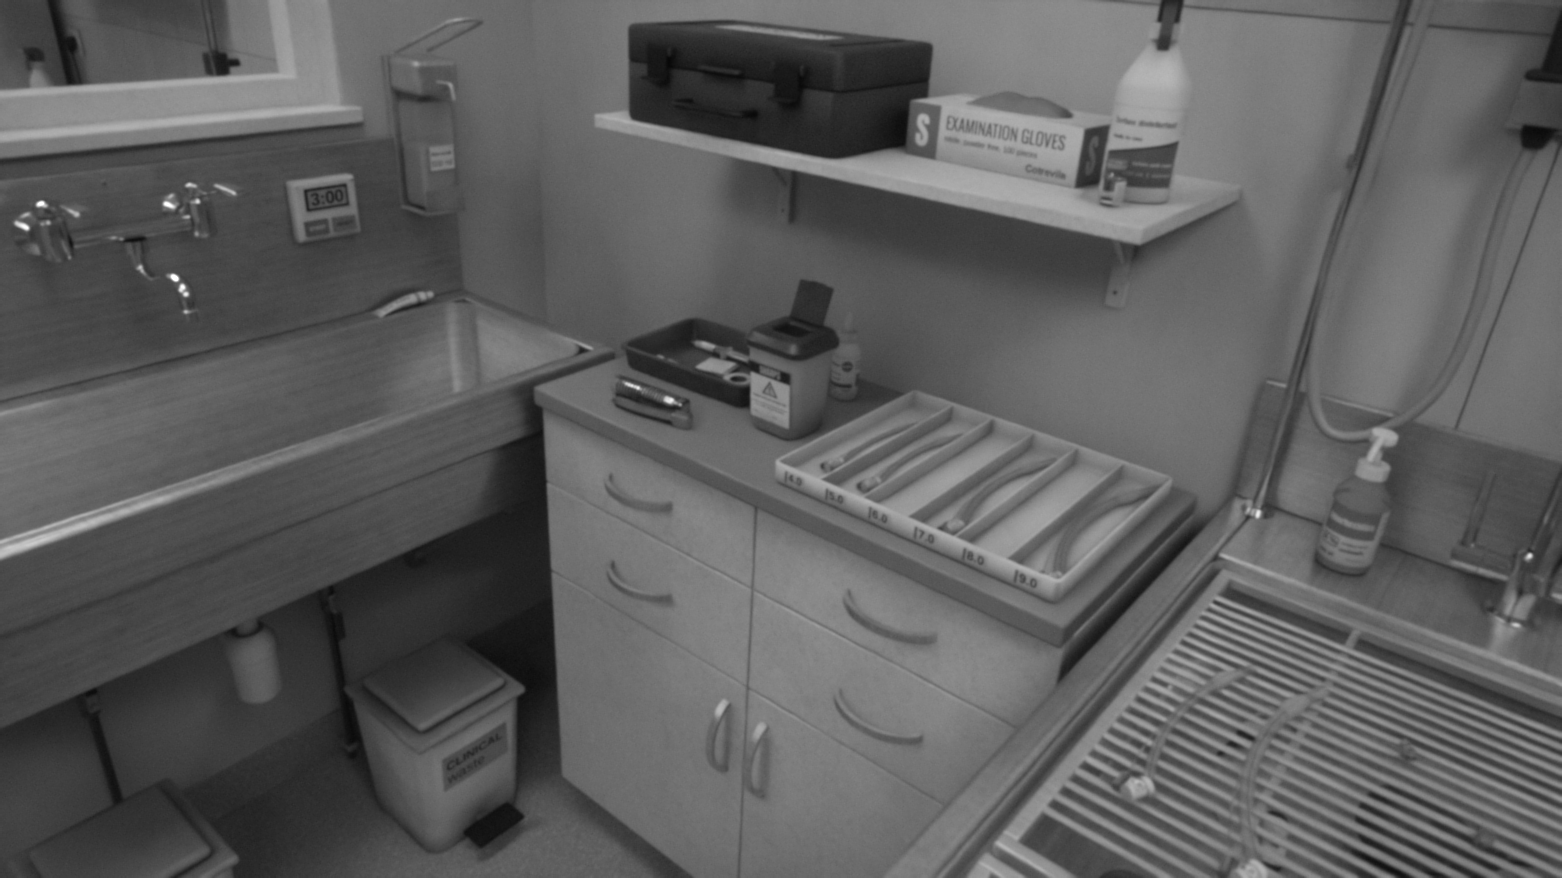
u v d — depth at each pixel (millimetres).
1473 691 1057
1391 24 1042
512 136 1968
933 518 1269
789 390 1407
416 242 1867
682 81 1347
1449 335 1128
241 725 1914
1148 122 1065
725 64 1294
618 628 1659
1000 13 1342
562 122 1957
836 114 1219
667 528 1497
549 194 2047
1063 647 1113
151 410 1557
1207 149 1230
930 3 1401
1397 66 1084
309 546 1443
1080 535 1248
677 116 1371
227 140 1576
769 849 1577
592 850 1910
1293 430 1251
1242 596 1186
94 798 1740
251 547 1373
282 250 1682
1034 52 1329
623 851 1911
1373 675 1117
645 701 1674
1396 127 1101
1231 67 1186
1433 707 979
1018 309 1456
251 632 1635
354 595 2018
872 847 1419
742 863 1636
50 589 1160
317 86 1711
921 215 1512
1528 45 1010
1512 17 1009
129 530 1207
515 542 2308
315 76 1703
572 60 1887
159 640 1320
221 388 1629
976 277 1484
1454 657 1049
